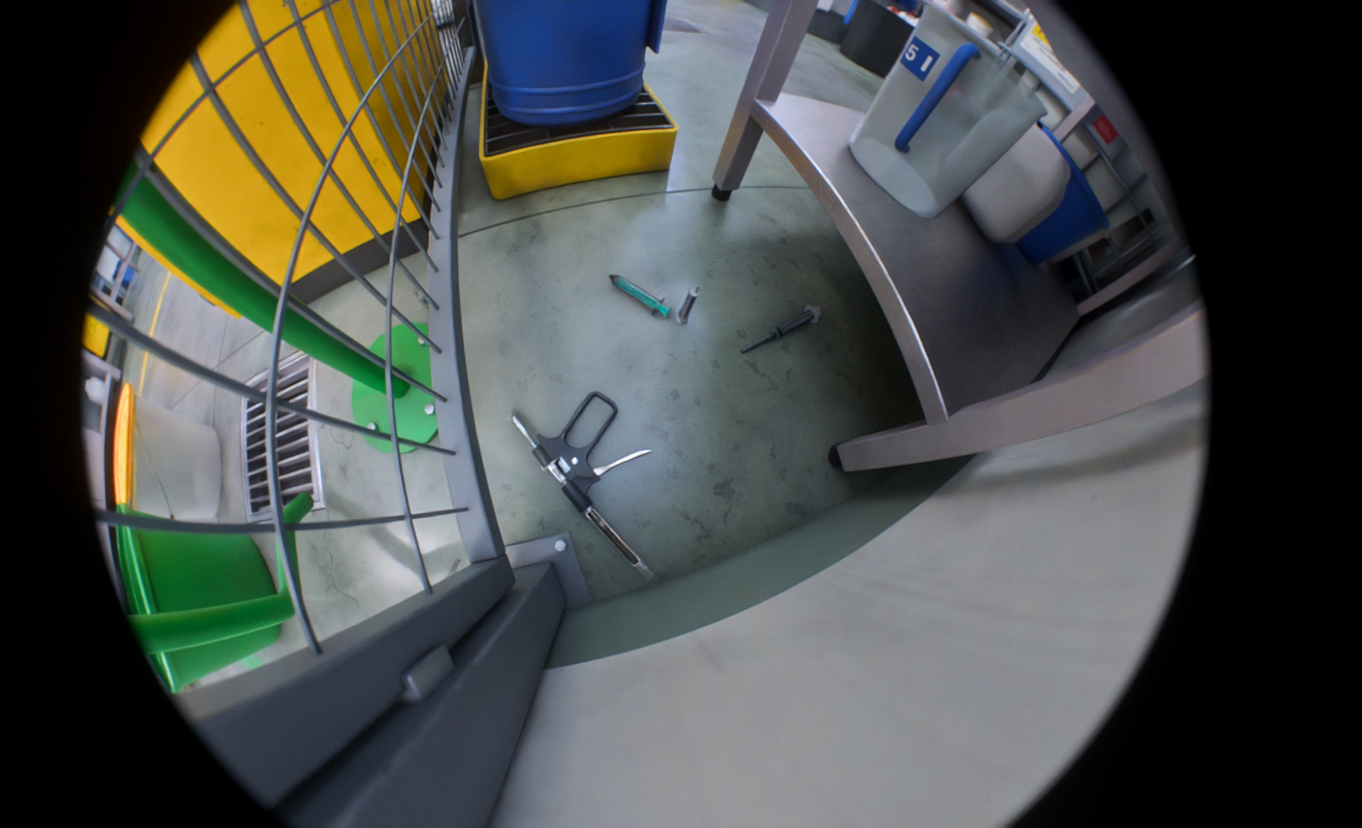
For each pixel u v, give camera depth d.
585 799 0.074
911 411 0.499
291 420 0.392
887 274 0.277
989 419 0.192
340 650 0.062
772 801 0.055
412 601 0.135
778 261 0.544
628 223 0.531
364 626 0.091
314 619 0.293
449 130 0.382
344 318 0.436
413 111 0.350
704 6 1.135
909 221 0.312
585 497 0.398
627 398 0.452
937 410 0.253
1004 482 0.202
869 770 0.050
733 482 0.437
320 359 0.244
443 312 0.301
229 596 0.164
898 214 0.312
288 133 0.155
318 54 0.098
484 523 0.256
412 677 0.084
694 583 0.354
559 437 0.415
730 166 0.479
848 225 0.303
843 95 0.868
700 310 0.499
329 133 0.199
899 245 0.293
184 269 0.058
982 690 0.051
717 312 0.501
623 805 0.069
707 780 0.078
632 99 0.454
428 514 0.190
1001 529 0.147
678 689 0.161
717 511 0.425
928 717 0.059
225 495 0.301
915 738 0.053
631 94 0.435
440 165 0.357
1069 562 0.063
